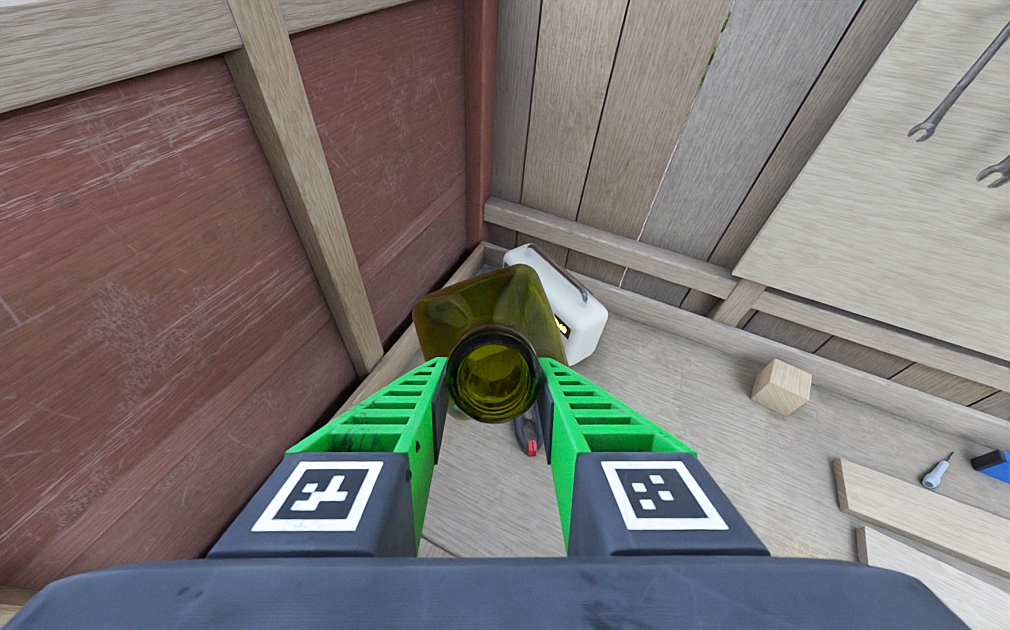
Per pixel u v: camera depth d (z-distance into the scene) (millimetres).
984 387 733
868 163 539
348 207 558
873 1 478
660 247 828
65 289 304
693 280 800
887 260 609
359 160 544
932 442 748
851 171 553
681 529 59
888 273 621
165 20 273
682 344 877
